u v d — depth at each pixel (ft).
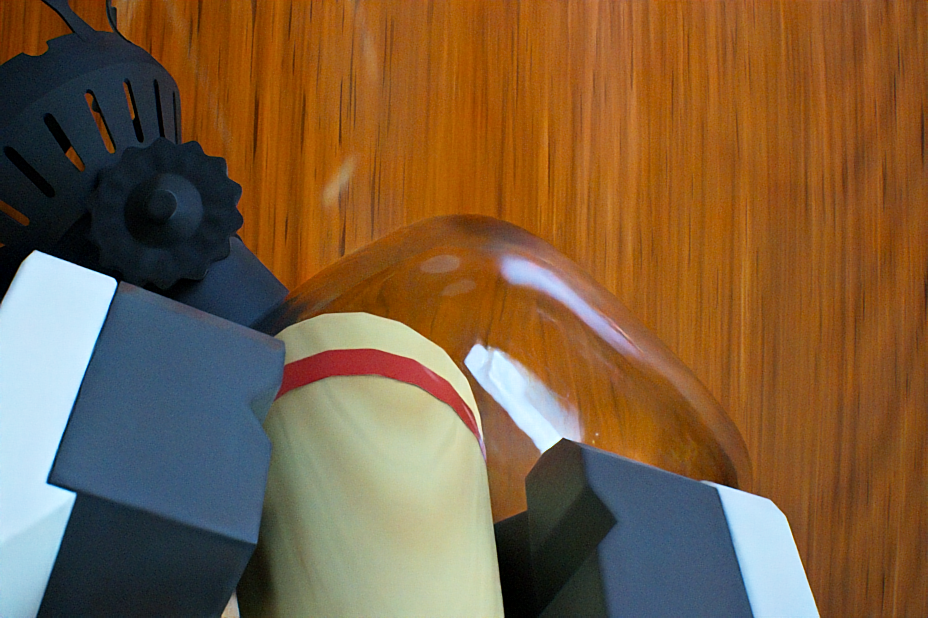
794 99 0.582
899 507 0.573
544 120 0.571
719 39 0.580
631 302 0.569
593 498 0.197
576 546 0.200
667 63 0.577
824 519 0.570
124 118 0.429
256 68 0.561
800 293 0.576
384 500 0.186
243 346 0.189
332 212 0.560
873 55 0.587
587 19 0.576
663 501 0.202
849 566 0.569
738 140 0.578
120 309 0.182
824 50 0.585
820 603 0.567
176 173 0.418
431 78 0.568
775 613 0.189
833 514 0.570
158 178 0.416
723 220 0.575
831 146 0.582
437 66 0.568
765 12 0.583
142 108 0.438
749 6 0.583
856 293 0.578
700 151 0.576
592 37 0.575
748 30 0.582
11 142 0.403
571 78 0.573
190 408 0.171
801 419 0.572
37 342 0.168
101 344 0.174
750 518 0.209
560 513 0.204
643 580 0.183
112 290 0.186
